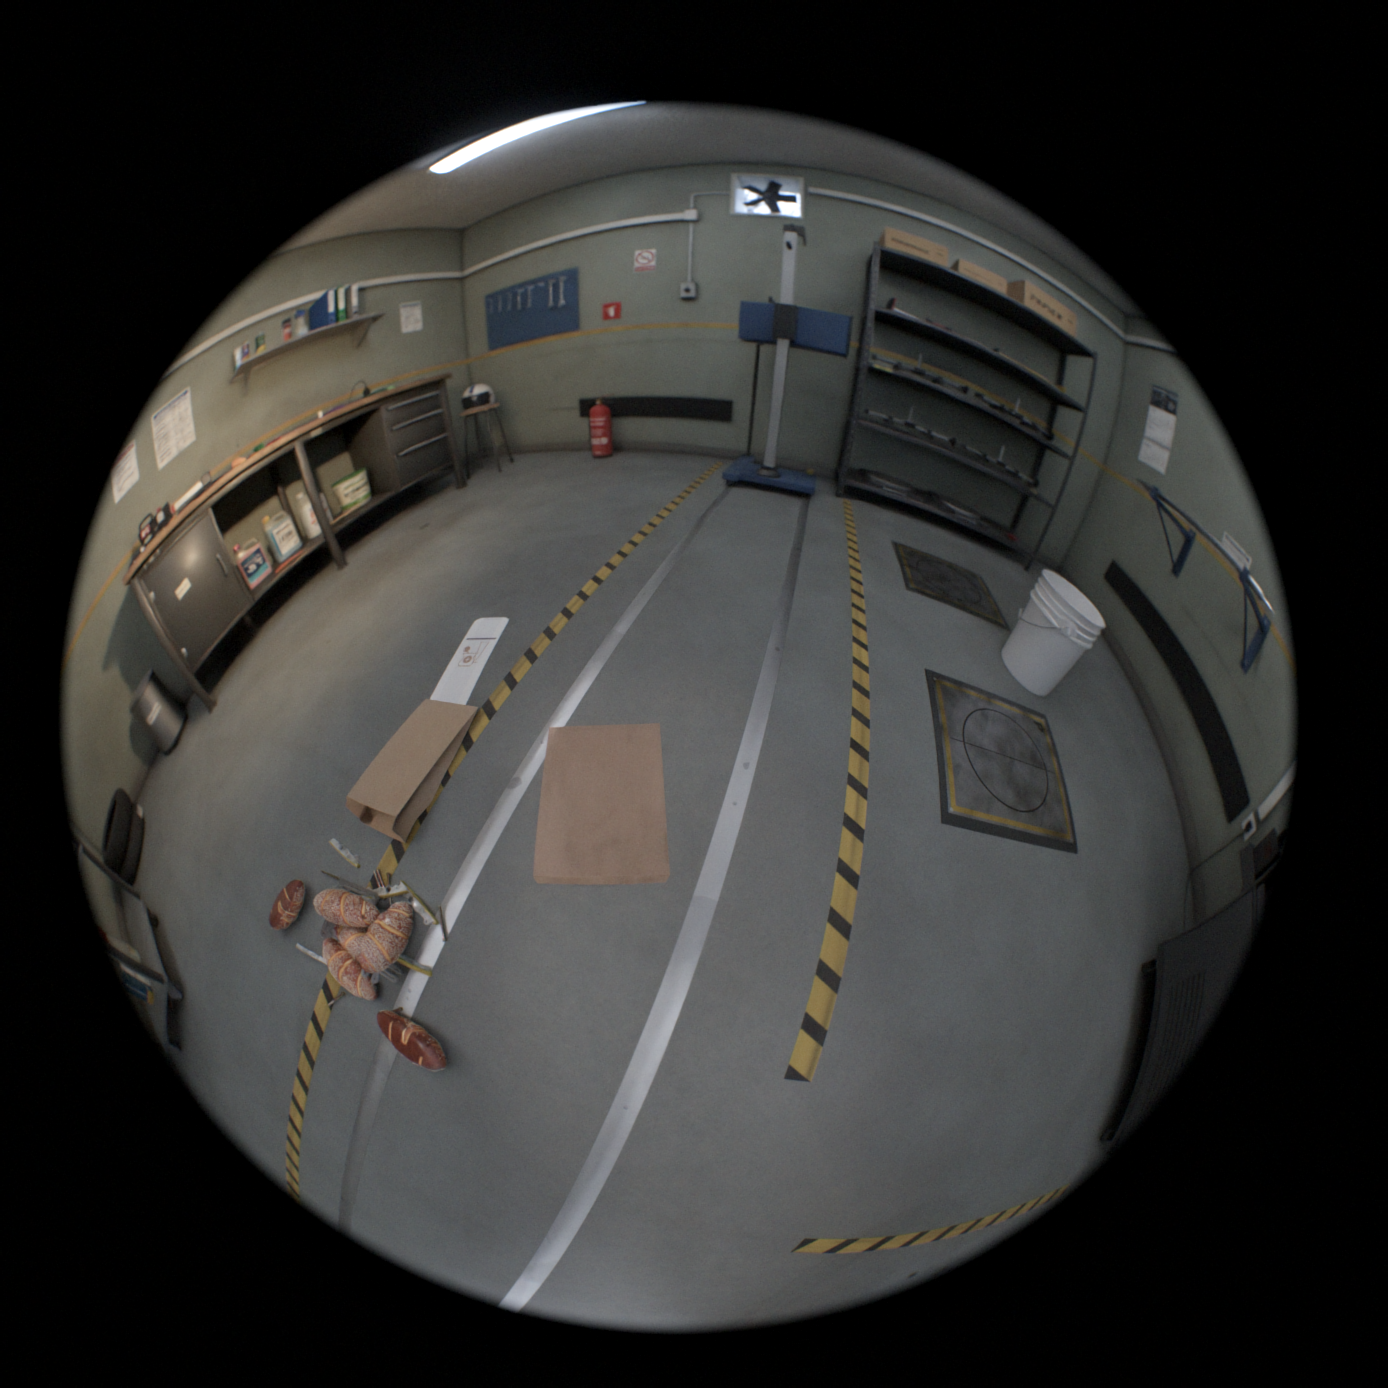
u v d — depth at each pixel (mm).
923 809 720
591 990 511
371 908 494
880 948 546
